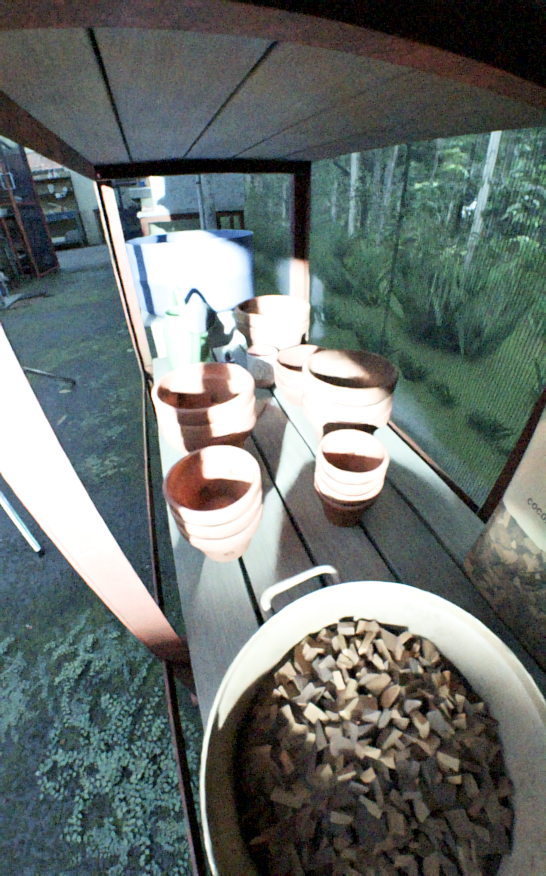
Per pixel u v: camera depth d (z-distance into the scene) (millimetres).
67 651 585
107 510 882
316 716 241
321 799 196
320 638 297
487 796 191
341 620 307
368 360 650
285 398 846
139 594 285
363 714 233
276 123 427
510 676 223
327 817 192
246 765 218
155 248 965
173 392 589
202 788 166
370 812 189
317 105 340
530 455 330
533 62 142
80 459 1054
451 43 127
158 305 1091
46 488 188
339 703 246
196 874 229
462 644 261
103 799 408
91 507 209
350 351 654
